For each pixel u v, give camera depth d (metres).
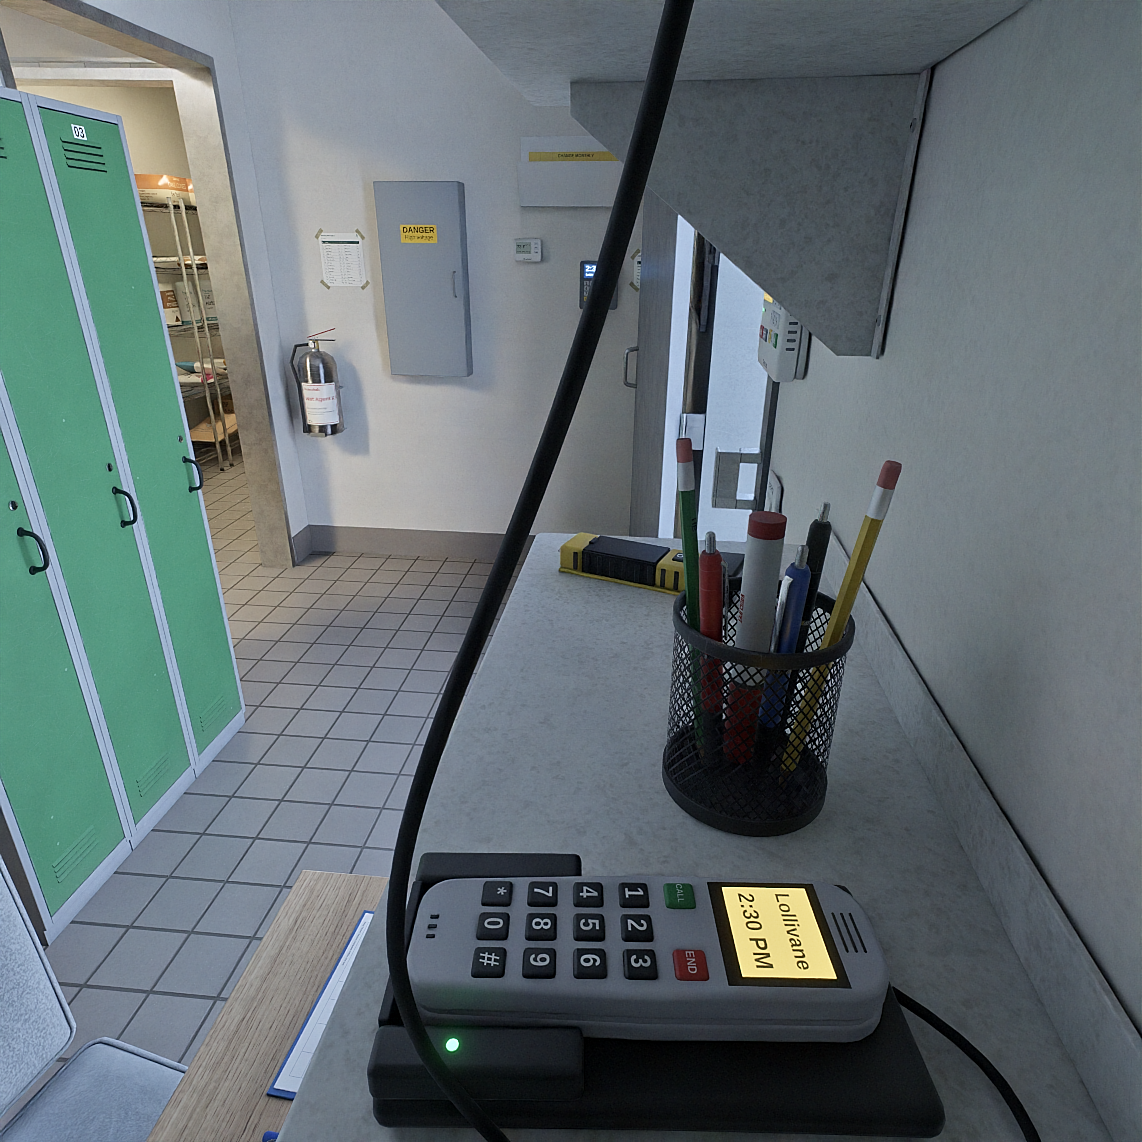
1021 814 0.310
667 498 2.200
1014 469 0.330
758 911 0.266
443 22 3.039
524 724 0.432
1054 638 0.292
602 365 3.500
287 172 3.326
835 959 0.249
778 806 0.346
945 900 0.320
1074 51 0.305
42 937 1.787
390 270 3.330
